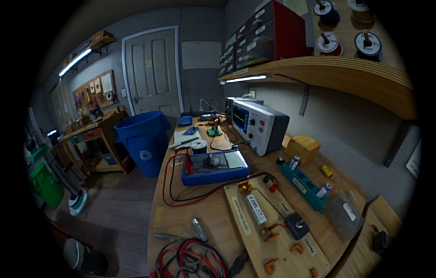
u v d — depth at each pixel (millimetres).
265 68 218
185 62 1108
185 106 1443
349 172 180
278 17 121
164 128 1112
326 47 94
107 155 877
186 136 450
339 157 225
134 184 971
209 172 222
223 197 204
